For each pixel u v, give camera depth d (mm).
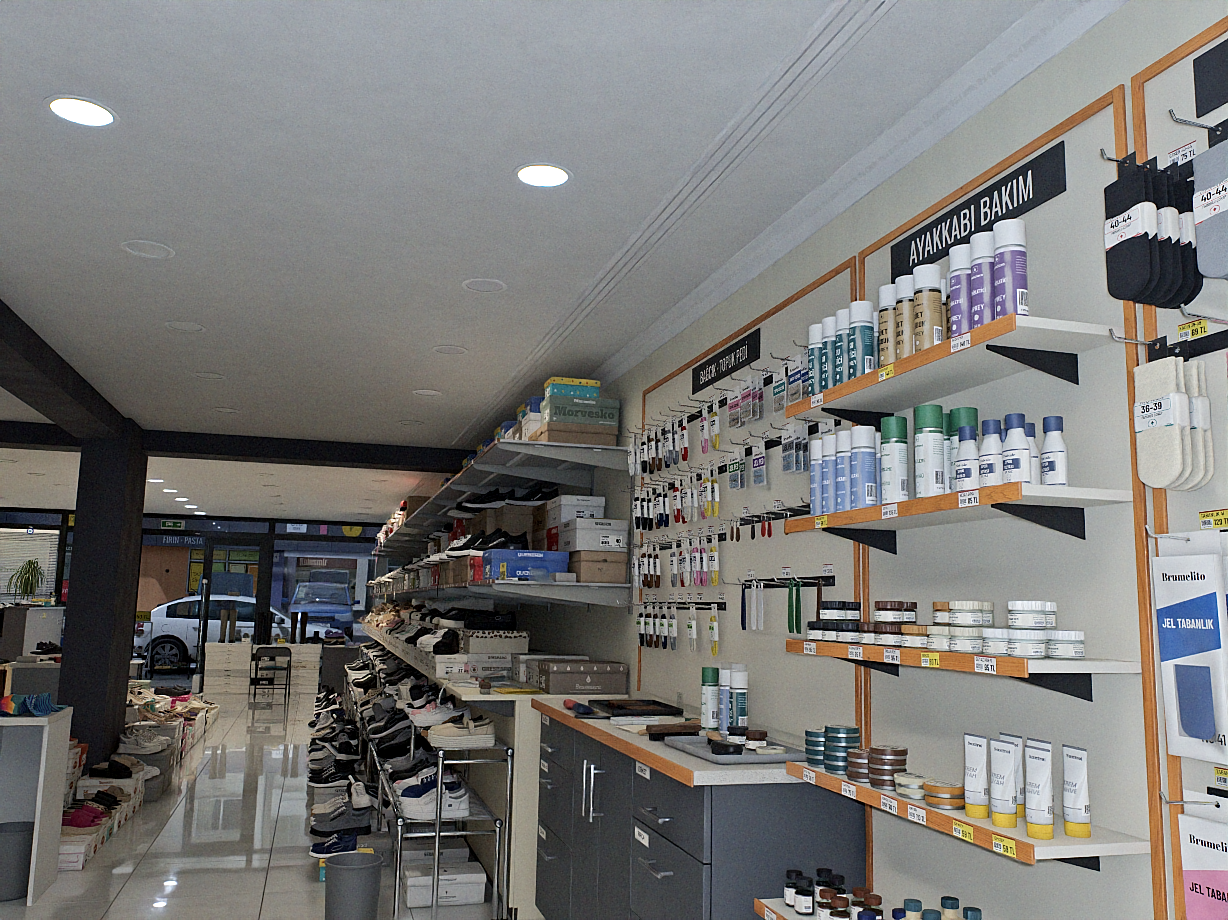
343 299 3908
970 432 1842
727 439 3418
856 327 2231
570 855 3480
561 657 4940
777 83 2212
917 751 2245
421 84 2274
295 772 7538
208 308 4071
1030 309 1968
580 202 2919
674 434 3828
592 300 3817
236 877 4664
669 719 3403
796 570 2866
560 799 3663
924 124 2359
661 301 3843
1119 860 1672
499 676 5194
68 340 4633
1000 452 1760
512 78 2239
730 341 3432
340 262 3482
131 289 3841
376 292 3811
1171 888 1580
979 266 1815
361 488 10432
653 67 2181
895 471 2066
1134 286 1550
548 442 4383
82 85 2312
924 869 2194
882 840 2359
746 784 2374
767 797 2384
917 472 1957
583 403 4651
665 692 3866
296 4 1979
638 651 4192
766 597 3047
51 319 4285
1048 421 1739
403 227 3144
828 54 2091
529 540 5562
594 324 4177
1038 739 1745
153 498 11986
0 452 8365
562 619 5637
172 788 6799
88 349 4794
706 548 3477
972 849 2041
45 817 4308
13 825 4435
